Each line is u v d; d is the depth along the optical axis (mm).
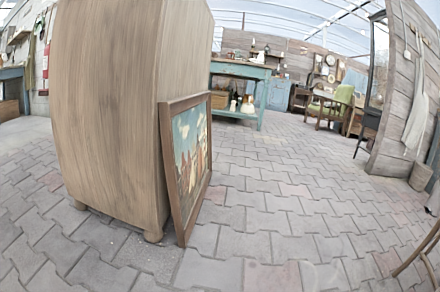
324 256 454
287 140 1806
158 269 406
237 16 4785
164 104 350
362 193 844
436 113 676
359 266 363
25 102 1643
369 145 1292
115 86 332
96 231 480
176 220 453
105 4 269
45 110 1686
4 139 883
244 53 4237
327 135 2372
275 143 1656
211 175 976
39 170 690
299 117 3762
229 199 783
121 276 351
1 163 585
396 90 829
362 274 324
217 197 790
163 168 446
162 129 369
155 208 423
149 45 292
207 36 659
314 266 420
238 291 361
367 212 658
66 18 290
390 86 857
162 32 293
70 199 587
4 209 337
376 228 526
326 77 3979
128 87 328
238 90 4602
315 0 2523
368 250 419
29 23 1278
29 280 180
